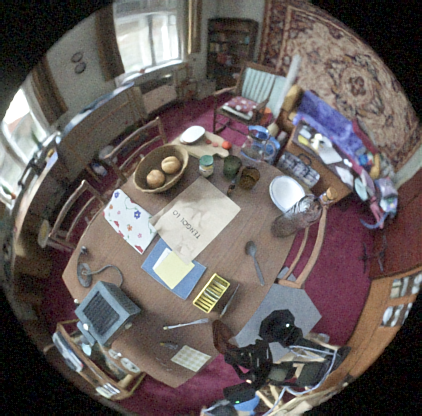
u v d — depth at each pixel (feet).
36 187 1.875
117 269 1.447
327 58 2.414
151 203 1.861
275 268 1.566
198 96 7.450
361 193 3.491
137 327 1.165
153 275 1.473
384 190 2.875
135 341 1.058
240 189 2.000
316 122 5.057
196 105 7.277
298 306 1.722
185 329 1.226
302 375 0.200
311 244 4.139
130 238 1.630
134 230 1.677
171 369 0.900
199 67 6.488
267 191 2.009
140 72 3.978
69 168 4.023
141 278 1.454
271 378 0.277
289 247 1.677
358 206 4.931
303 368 0.244
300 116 5.081
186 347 1.101
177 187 1.976
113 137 5.504
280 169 4.402
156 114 6.849
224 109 4.709
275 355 1.309
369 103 2.432
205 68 6.910
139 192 1.924
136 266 1.510
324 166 3.722
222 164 2.173
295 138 4.053
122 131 5.771
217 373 2.229
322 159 3.762
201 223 1.774
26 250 1.613
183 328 1.231
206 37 4.447
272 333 1.379
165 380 0.770
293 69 3.284
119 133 5.684
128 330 1.121
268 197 1.969
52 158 2.312
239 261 1.602
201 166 1.992
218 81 8.287
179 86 5.821
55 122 2.162
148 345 1.062
